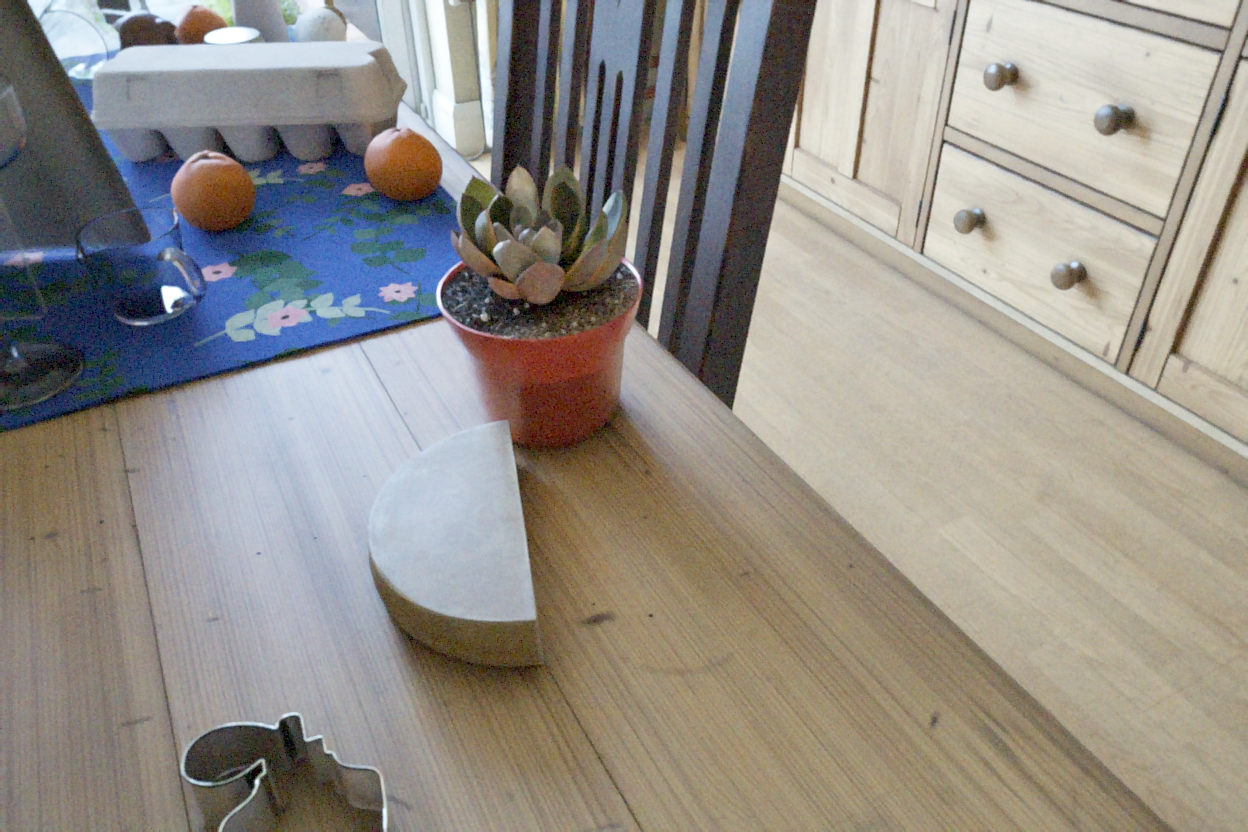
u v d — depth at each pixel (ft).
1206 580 4.738
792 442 5.667
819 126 7.672
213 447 1.690
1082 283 5.831
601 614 1.367
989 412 5.866
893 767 1.164
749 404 5.976
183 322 2.014
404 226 2.362
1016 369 6.230
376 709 1.245
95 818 1.130
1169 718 4.111
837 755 1.179
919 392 6.046
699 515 1.527
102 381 1.834
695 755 1.183
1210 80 4.797
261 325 1.997
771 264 7.432
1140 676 4.287
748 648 1.313
